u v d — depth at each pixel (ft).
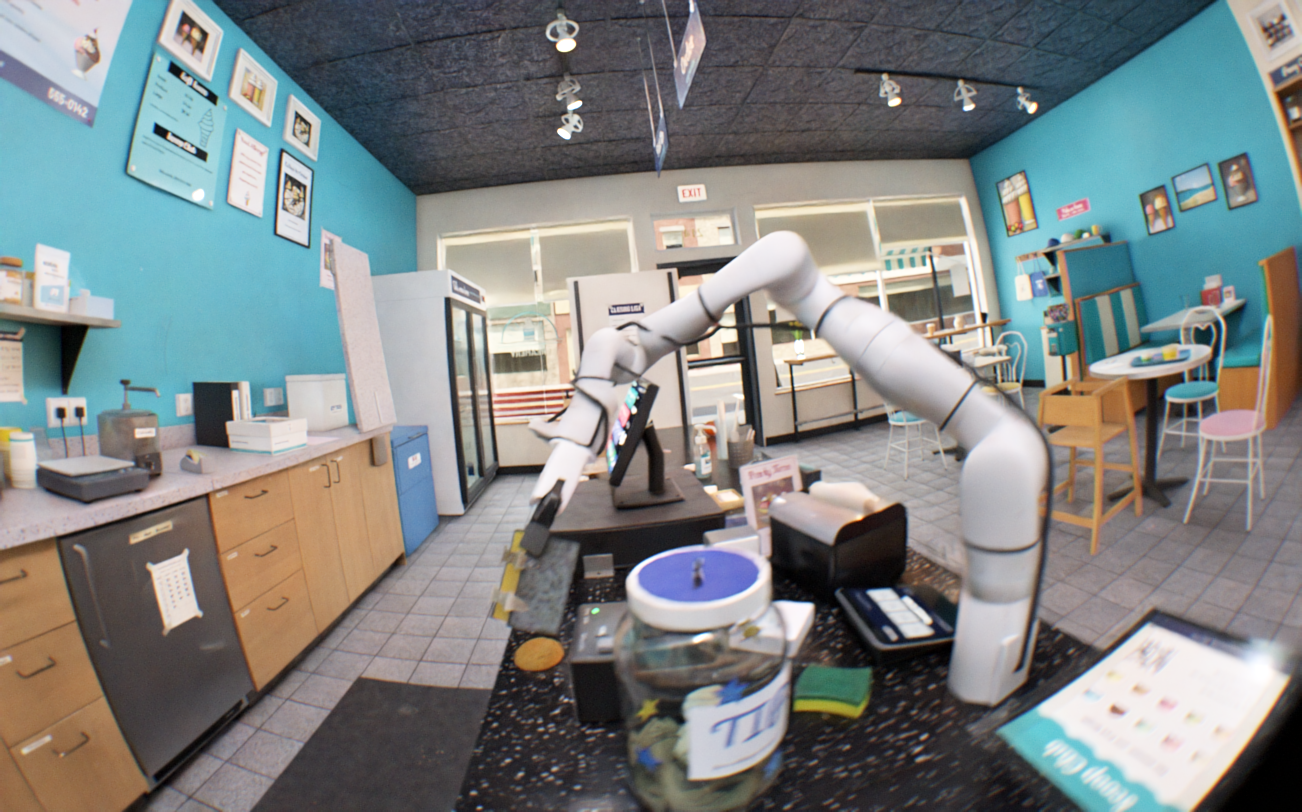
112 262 4.479
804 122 14.240
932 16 8.451
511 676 1.786
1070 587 3.388
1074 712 0.584
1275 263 3.219
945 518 6.878
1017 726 0.680
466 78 10.569
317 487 5.909
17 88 2.776
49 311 2.952
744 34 9.623
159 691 2.155
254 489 4.543
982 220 17.343
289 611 4.464
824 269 17.384
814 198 17.599
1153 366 4.166
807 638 1.785
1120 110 9.188
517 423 16.293
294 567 4.870
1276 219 3.827
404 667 4.767
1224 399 4.195
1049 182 13.129
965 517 1.242
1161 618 0.656
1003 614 1.005
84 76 3.796
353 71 9.511
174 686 2.346
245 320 7.421
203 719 2.447
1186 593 1.855
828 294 2.142
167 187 5.527
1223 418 2.794
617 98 12.261
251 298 7.670
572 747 1.278
